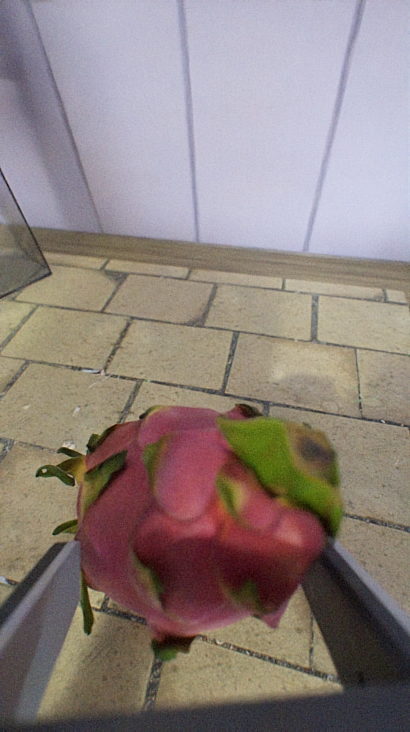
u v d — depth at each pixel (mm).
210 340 228
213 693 112
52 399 197
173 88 226
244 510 66
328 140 232
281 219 284
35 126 267
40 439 179
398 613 64
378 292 261
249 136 240
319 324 237
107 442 115
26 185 312
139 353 221
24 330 240
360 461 167
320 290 264
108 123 253
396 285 268
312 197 263
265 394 196
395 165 233
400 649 56
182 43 208
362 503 153
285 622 124
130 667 117
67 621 86
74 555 91
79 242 328
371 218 266
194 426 95
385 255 288
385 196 251
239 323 240
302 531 63
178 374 208
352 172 243
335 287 266
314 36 192
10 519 152
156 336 232
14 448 176
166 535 74
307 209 272
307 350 220
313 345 223
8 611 65
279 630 123
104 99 241
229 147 248
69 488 161
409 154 226
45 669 73
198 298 261
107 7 201
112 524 85
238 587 68
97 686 114
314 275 281
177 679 115
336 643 76
